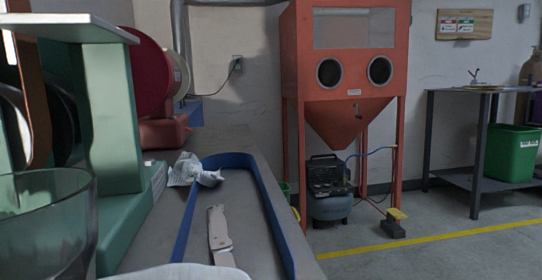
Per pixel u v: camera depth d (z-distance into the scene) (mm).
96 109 271
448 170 2510
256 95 2179
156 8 1946
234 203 328
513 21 2509
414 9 2310
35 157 224
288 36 1820
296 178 2360
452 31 2384
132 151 284
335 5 1633
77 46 259
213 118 2145
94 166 279
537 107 2319
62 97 258
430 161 2588
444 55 2434
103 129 275
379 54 1735
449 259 1629
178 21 1799
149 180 331
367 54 1720
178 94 803
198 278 157
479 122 1936
